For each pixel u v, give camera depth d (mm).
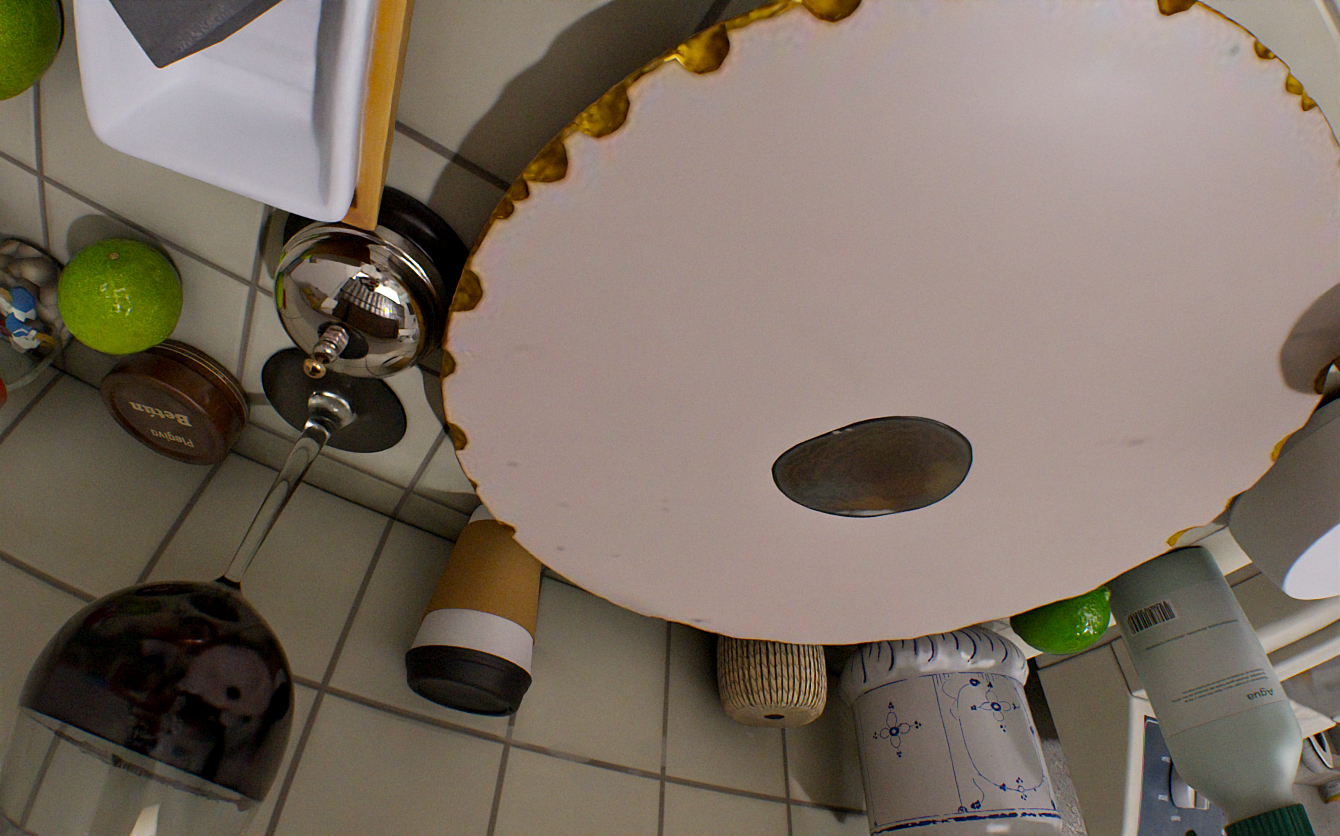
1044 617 327
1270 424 211
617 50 176
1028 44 132
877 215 167
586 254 183
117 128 151
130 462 296
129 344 219
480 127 195
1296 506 239
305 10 150
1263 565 267
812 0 133
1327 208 148
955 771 320
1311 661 394
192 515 300
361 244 199
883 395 215
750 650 374
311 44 158
